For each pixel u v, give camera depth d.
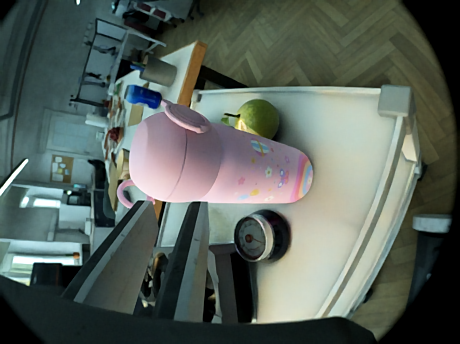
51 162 4.708
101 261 0.054
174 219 0.469
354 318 0.702
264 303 0.230
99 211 3.369
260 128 0.231
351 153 0.180
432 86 0.591
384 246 0.333
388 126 0.152
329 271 0.176
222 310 0.196
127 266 0.065
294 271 0.208
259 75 1.514
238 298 0.237
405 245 0.621
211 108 0.408
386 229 0.343
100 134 2.367
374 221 0.157
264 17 1.542
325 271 0.179
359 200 0.167
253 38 1.630
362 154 0.171
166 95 0.651
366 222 0.151
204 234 0.076
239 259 0.262
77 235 3.432
